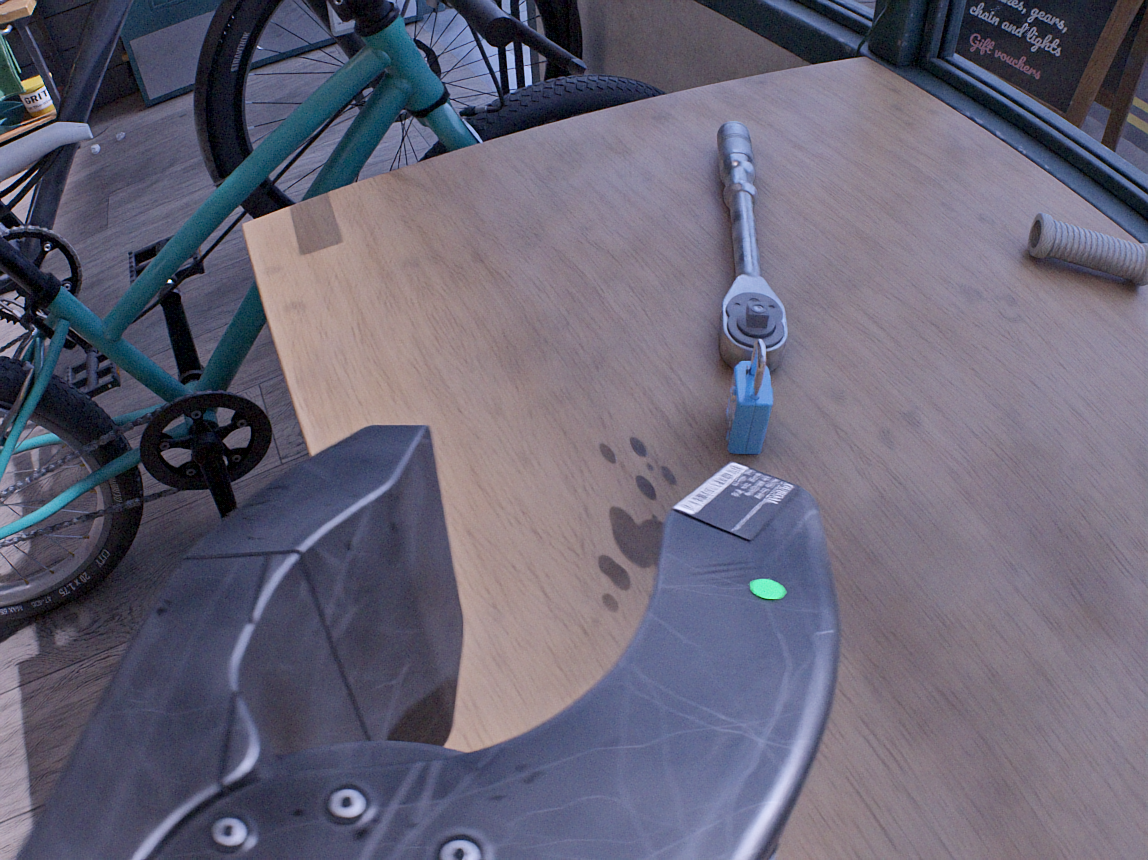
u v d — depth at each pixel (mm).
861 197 539
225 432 827
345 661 114
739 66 933
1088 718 285
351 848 63
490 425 408
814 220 520
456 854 62
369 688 122
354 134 688
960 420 400
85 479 772
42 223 951
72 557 899
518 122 757
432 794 68
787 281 477
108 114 2009
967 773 278
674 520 108
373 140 695
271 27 1996
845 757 288
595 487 380
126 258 1464
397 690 132
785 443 394
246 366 1226
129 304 686
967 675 306
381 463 123
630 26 1129
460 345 448
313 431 409
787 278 478
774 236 507
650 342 444
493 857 62
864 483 376
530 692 314
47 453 1119
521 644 328
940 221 521
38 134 523
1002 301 463
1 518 1033
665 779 69
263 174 664
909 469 380
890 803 274
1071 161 586
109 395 1199
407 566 126
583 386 424
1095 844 249
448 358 441
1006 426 396
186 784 67
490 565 354
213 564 95
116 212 1597
